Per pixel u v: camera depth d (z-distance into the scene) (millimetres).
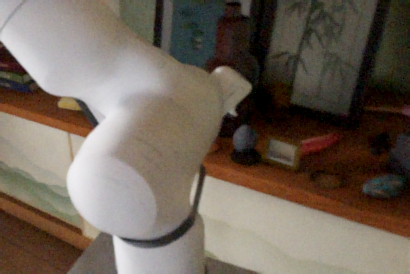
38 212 1749
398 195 902
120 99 525
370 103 1213
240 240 1148
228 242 1177
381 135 1060
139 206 416
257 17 1251
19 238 1731
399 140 942
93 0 475
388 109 1156
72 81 481
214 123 518
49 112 1411
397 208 872
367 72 1063
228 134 1146
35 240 1710
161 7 1418
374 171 974
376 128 1110
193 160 467
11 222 1818
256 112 1249
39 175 1649
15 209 1821
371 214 877
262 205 1059
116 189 414
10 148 1694
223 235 1178
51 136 1500
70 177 450
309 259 1042
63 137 1461
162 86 498
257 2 1240
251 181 1019
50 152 1543
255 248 1129
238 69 1058
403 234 854
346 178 966
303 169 1011
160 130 446
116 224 430
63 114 1388
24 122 1563
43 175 1632
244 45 1057
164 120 459
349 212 903
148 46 496
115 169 414
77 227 1638
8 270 1597
